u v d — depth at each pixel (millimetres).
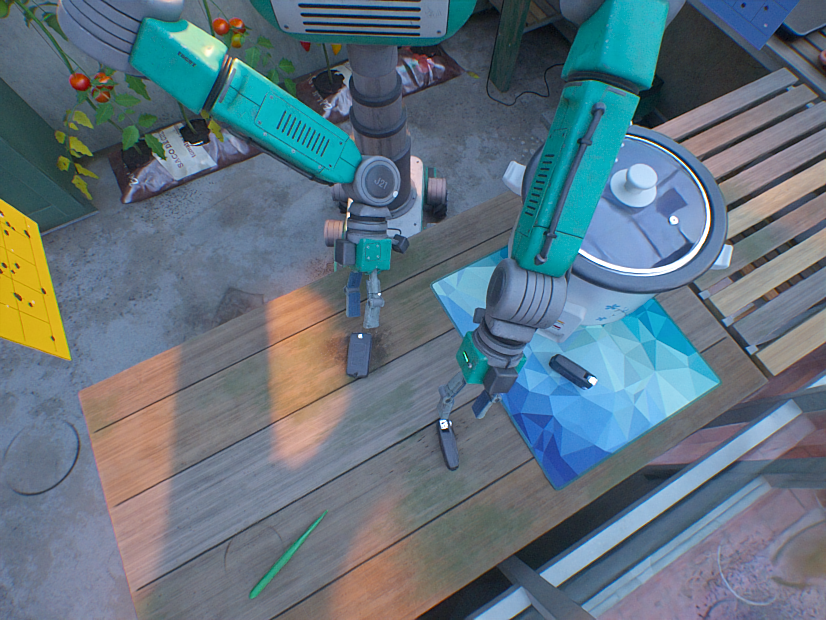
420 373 716
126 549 612
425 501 643
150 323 1583
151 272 1661
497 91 2053
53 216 1605
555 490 651
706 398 708
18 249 230
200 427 678
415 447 672
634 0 383
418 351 731
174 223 1747
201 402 693
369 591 598
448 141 1931
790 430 1472
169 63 453
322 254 1703
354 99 949
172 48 443
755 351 757
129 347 1547
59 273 1654
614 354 731
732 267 802
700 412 699
